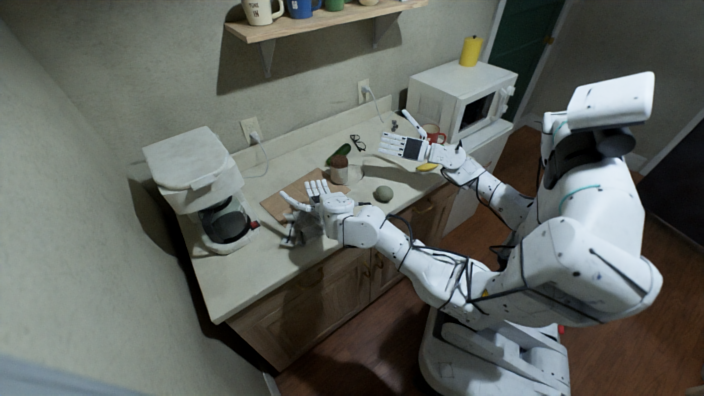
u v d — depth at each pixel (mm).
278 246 892
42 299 323
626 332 1498
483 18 1603
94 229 519
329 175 1133
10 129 434
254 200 1047
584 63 2403
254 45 953
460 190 1452
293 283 918
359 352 1463
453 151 891
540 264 406
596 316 414
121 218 665
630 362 1397
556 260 382
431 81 1313
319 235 912
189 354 630
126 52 767
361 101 1395
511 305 494
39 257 353
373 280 1366
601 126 429
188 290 872
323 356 1454
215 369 737
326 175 1134
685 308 1581
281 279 814
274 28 795
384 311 1614
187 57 858
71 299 368
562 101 2667
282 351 1191
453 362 1092
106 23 713
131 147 907
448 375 1062
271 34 777
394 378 1375
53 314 327
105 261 497
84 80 749
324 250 877
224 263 852
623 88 423
